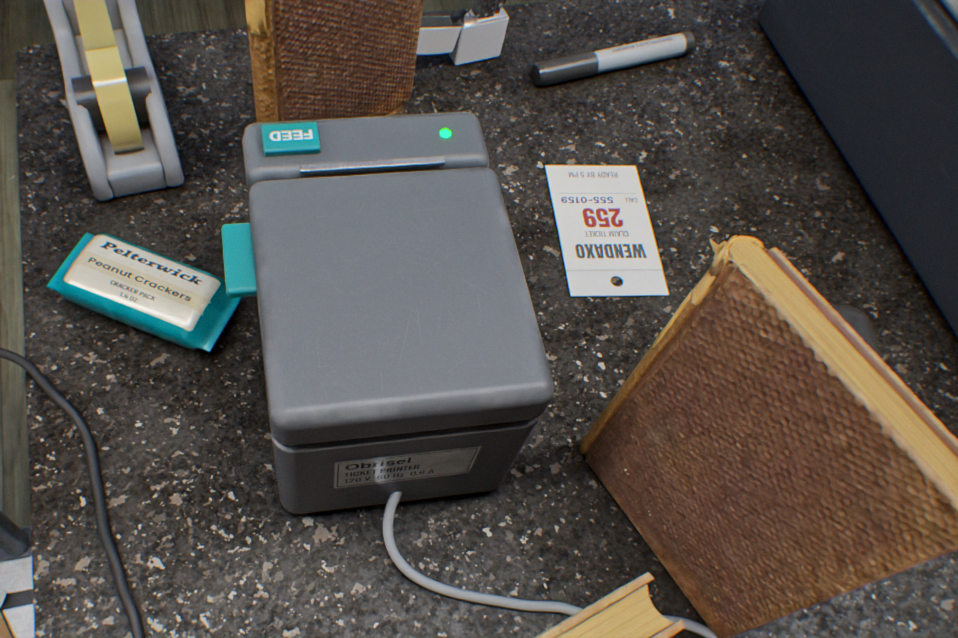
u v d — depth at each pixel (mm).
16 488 1371
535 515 445
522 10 634
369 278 356
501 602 417
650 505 418
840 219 562
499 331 349
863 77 551
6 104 1753
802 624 430
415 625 413
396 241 366
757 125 597
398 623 413
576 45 620
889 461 270
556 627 230
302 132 391
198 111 559
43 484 431
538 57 611
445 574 426
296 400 326
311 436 336
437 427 348
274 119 484
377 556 428
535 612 421
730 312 305
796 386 292
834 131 585
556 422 472
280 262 356
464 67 600
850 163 576
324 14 449
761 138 591
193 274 469
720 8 654
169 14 1919
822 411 286
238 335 482
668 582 434
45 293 484
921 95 510
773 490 328
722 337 314
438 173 387
